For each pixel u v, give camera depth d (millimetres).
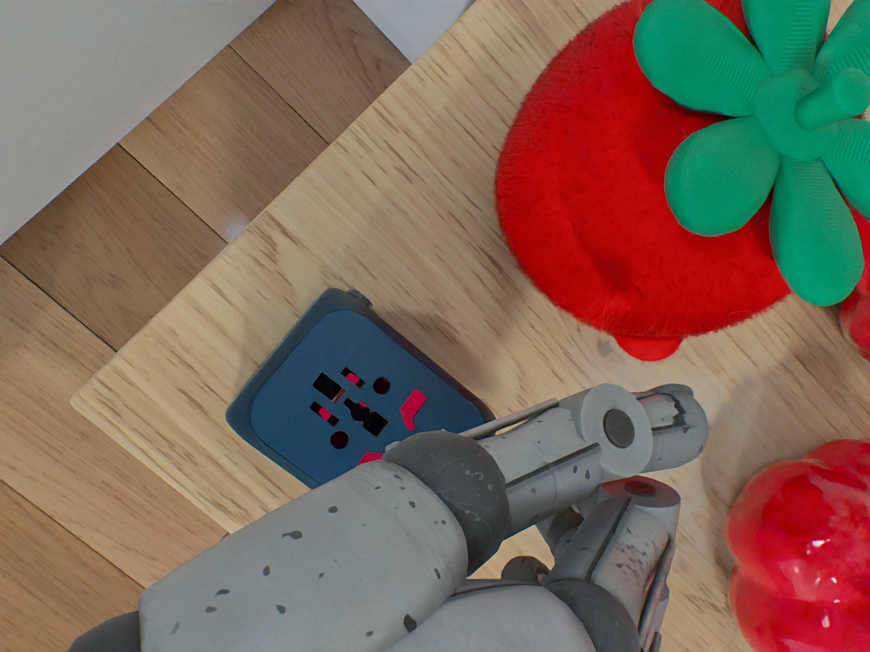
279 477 222
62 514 647
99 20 462
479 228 243
